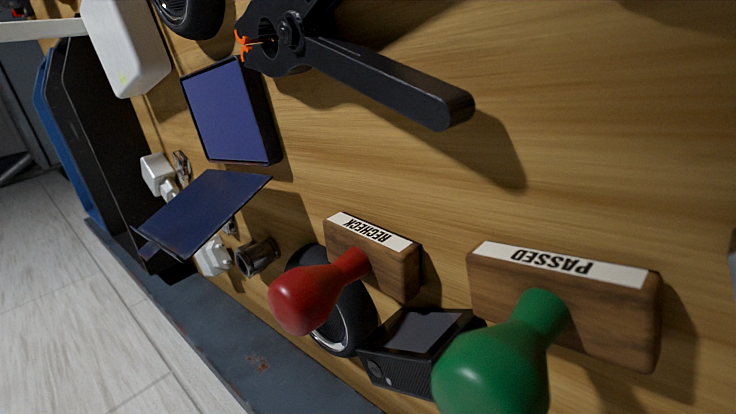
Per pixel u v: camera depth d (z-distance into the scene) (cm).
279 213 29.8
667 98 10.2
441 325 18.2
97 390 41.4
